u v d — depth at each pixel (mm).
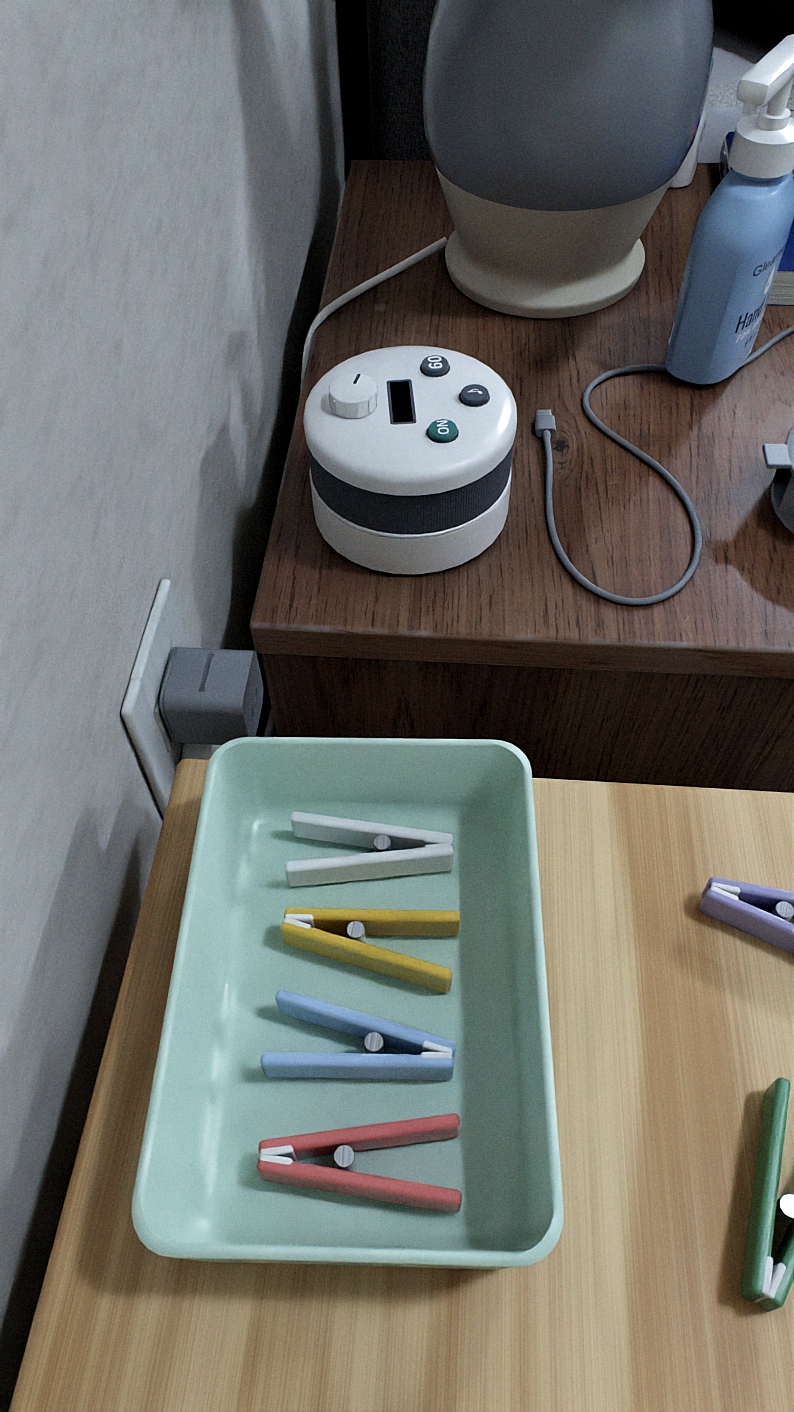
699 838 341
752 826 344
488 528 472
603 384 563
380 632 456
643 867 335
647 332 592
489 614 460
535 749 539
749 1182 277
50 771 302
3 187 257
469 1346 256
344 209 688
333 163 810
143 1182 243
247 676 391
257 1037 301
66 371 300
